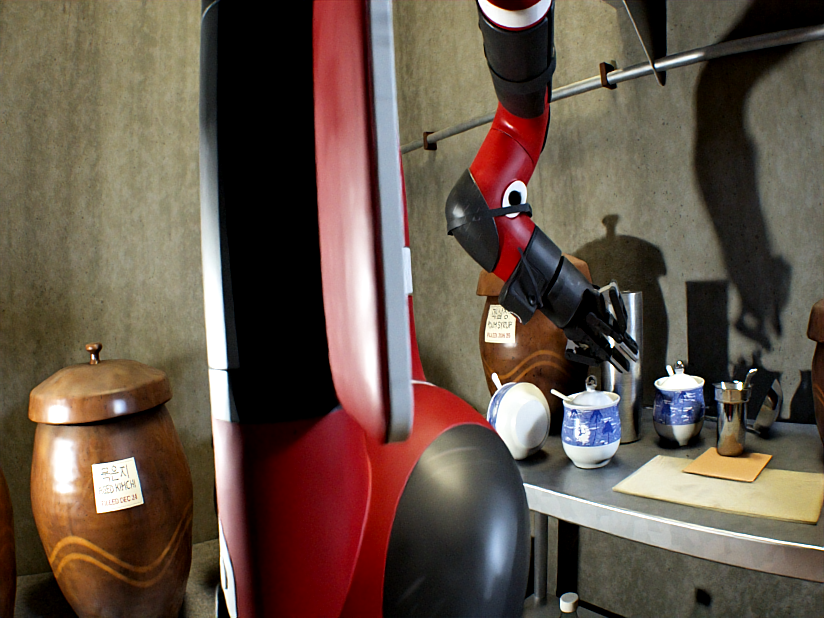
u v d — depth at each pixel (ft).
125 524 2.941
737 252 3.041
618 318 2.496
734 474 2.120
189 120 5.103
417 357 1.522
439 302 5.797
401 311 0.527
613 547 4.042
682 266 3.431
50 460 2.862
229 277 0.779
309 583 0.783
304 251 0.787
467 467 0.897
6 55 3.835
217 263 0.790
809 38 2.272
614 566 4.031
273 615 0.772
